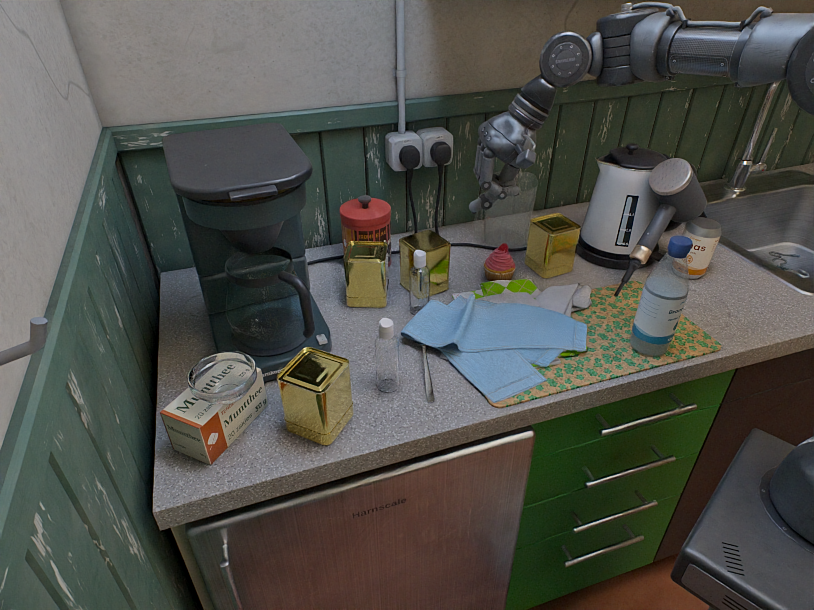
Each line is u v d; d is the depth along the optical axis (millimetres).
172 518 739
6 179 525
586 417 1003
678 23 731
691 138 1487
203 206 744
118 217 991
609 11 1218
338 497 830
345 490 829
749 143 1459
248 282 844
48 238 604
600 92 1303
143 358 954
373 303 1081
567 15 1191
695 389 1071
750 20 671
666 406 1071
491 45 1171
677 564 811
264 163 787
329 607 987
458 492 927
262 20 1009
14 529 378
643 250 1093
